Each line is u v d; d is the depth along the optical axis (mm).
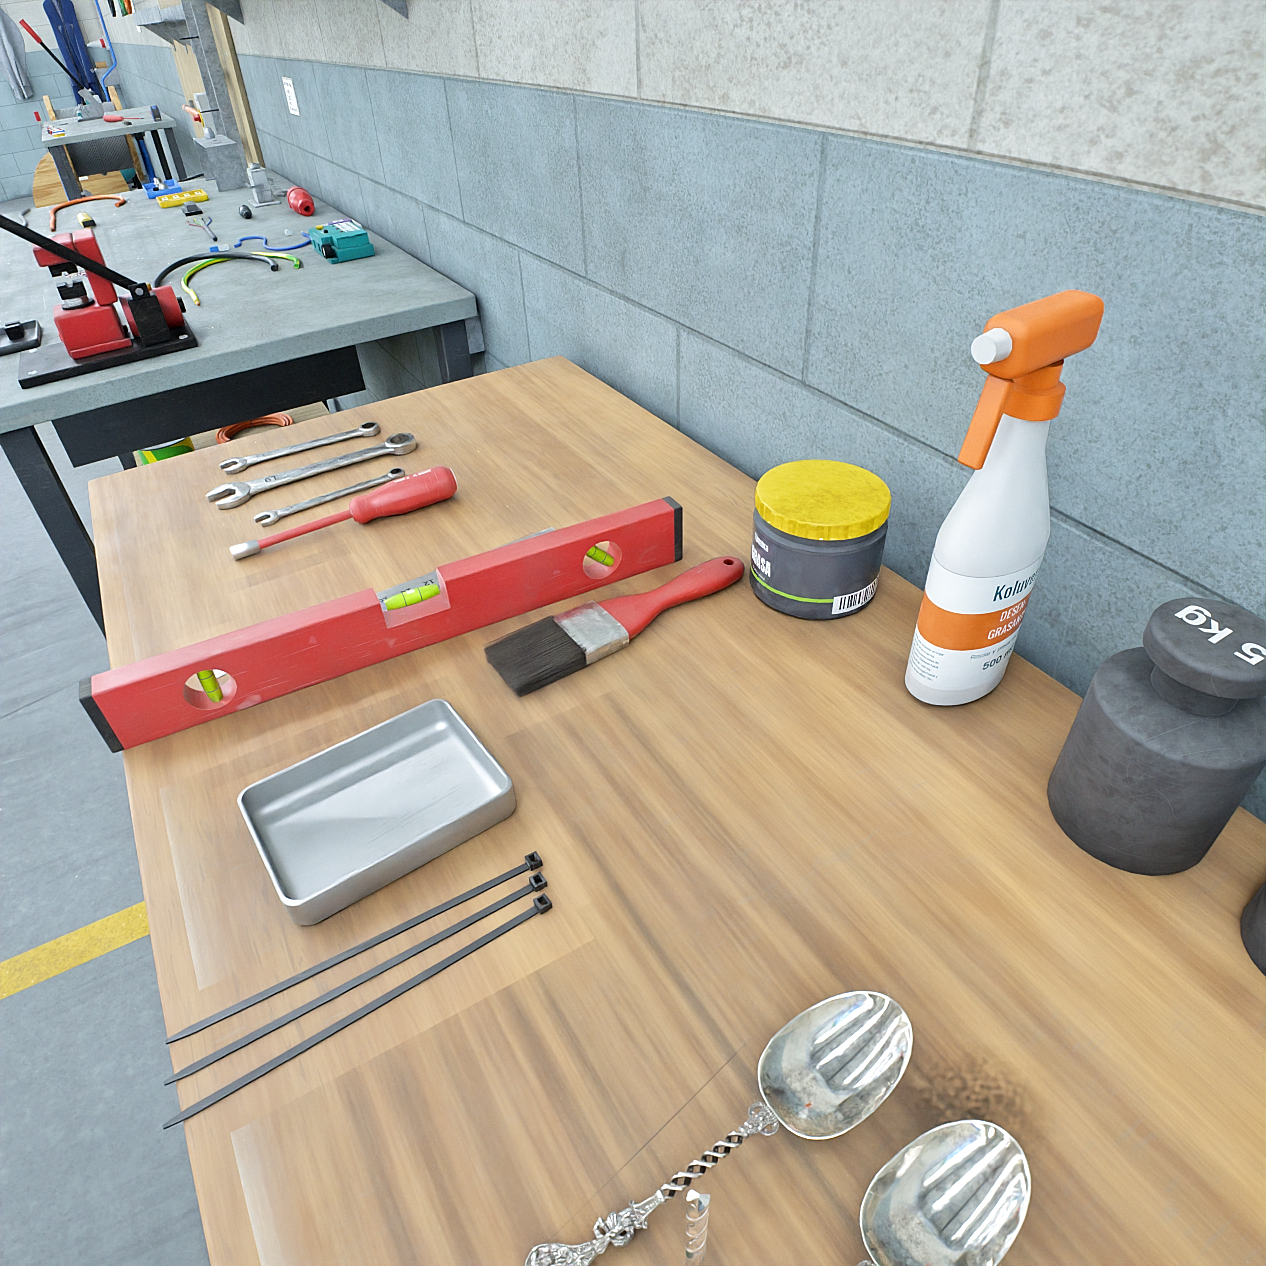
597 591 668
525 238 1094
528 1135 357
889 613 631
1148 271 436
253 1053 388
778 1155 346
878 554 607
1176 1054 368
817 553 586
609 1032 392
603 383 997
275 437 922
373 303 1291
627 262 896
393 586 685
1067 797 458
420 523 761
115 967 1395
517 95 971
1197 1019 380
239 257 1541
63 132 3630
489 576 613
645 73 748
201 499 818
